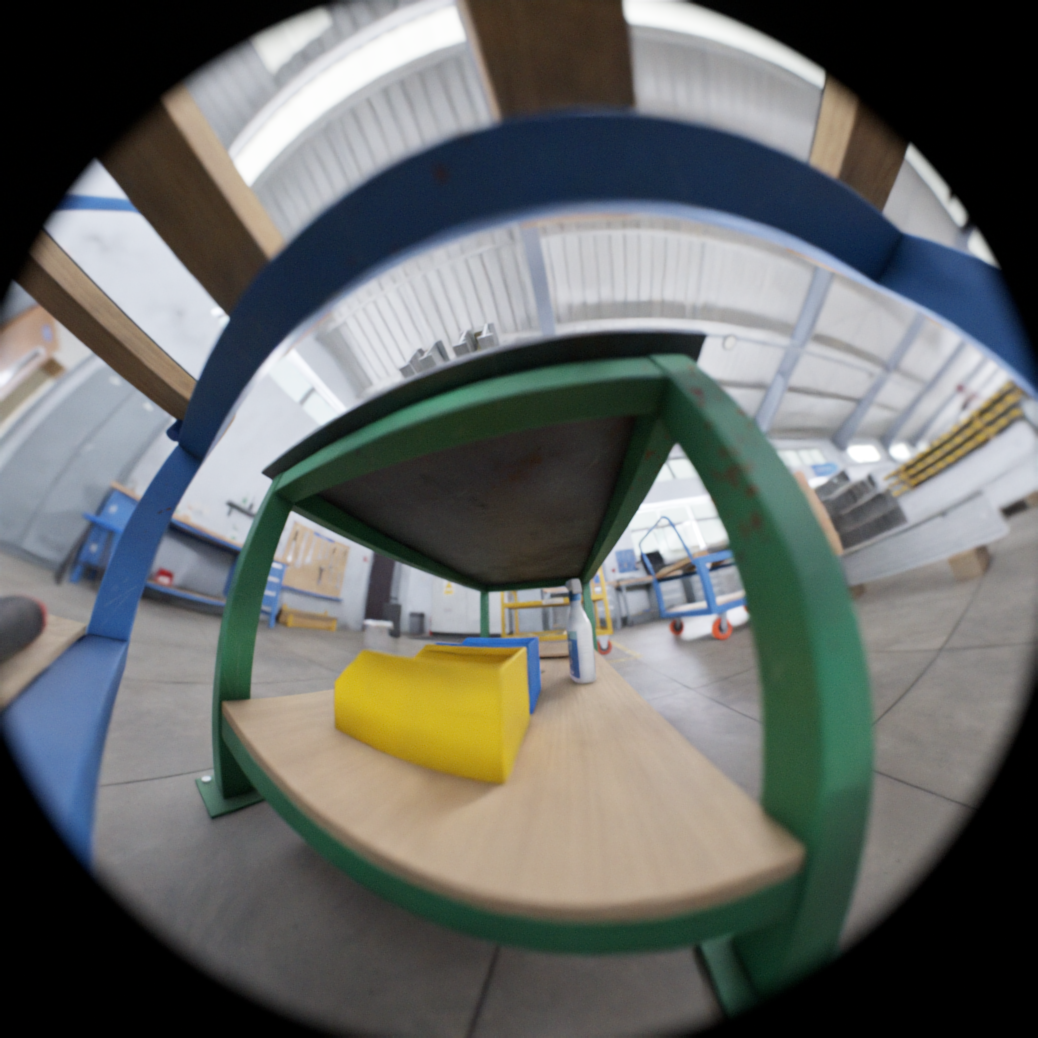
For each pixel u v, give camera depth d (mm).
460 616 3723
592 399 173
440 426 197
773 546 73
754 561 88
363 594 3482
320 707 200
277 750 84
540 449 298
